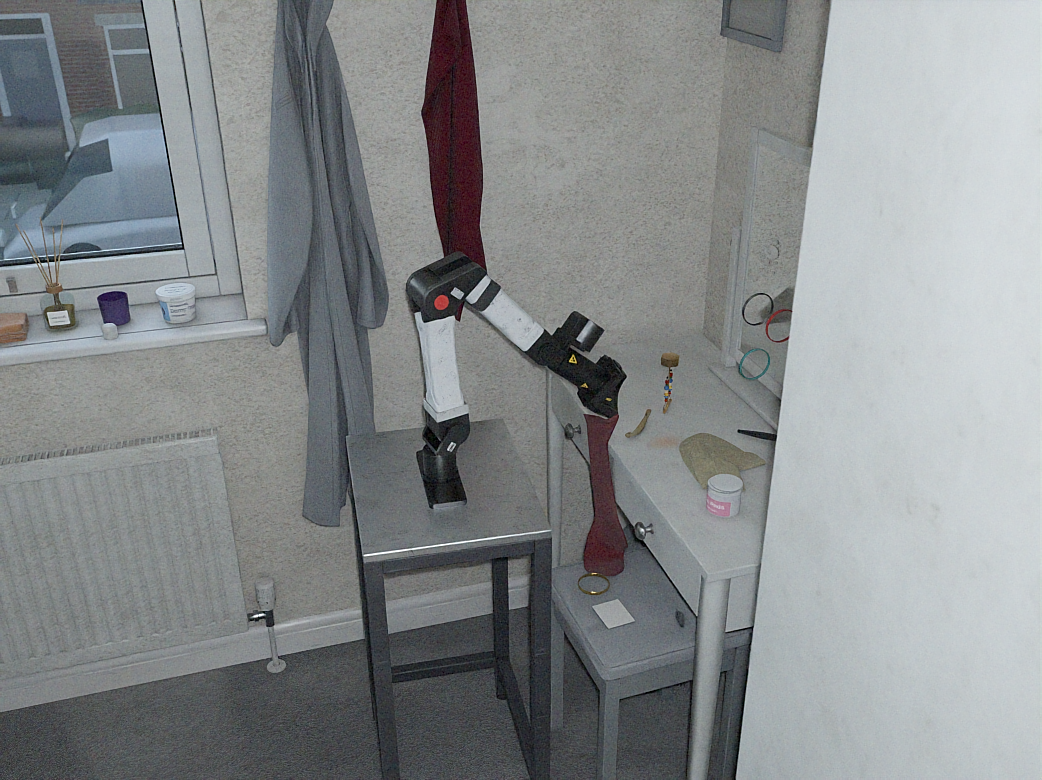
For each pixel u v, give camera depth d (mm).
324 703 2489
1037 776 797
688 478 1951
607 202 2364
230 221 2291
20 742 2391
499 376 2483
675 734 2391
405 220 2244
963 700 870
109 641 2415
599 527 2216
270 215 2061
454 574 2708
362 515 1850
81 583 2325
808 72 1987
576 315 1940
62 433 2233
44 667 2389
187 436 2256
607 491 2129
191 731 2414
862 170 901
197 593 2420
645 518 1964
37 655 2370
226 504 2339
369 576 1764
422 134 2172
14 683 2454
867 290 919
